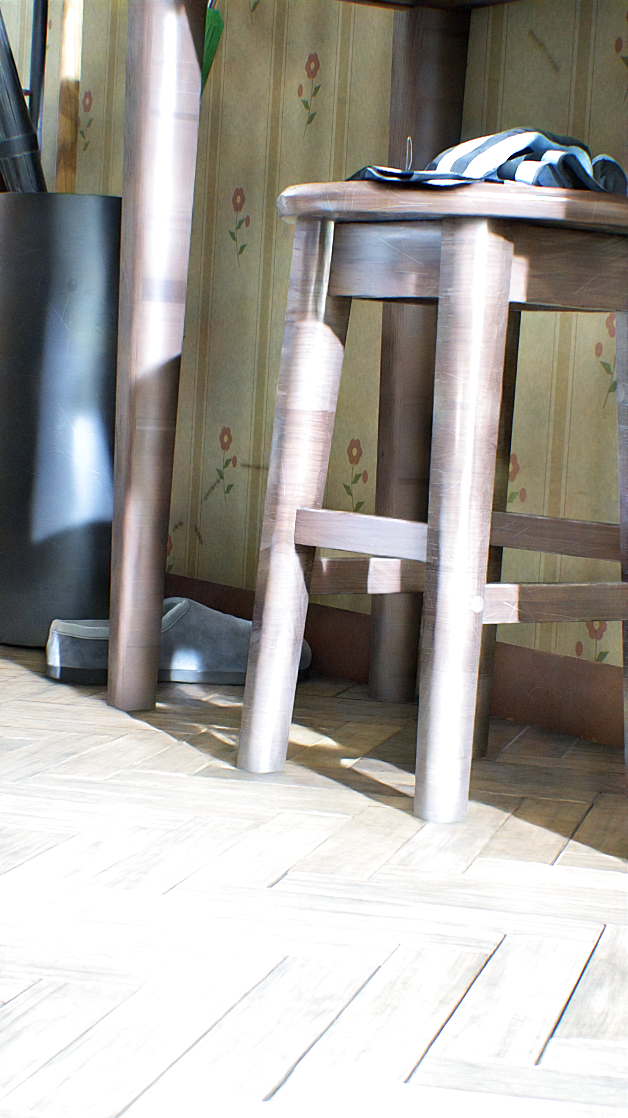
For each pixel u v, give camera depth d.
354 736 2.003
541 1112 0.983
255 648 1.794
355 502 2.398
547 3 2.135
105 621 2.300
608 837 1.607
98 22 2.899
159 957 1.207
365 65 2.390
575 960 1.251
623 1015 1.145
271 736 1.790
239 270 2.602
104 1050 1.035
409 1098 0.992
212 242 2.653
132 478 2.061
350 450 2.407
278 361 2.529
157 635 2.089
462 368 1.619
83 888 1.356
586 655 2.079
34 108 2.833
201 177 2.676
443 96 2.187
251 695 1.795
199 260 2.678
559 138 1.683
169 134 2.041
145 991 1.138
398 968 1.212
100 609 2.492
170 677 2.269
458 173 1.640
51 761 1.789
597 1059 1.066
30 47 3.065
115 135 2.858
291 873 1.431
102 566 2.488
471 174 1.628
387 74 2.355
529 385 2.153
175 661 2.269
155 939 1.245
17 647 2.497
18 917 1.276
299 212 1.688
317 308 1.754
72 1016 1.088
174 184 2.049
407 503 2.215
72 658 2.225
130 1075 1.001
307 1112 0.964
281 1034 1.077
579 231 1.687
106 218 2.455
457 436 1.621
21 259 2.471
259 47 2.569
